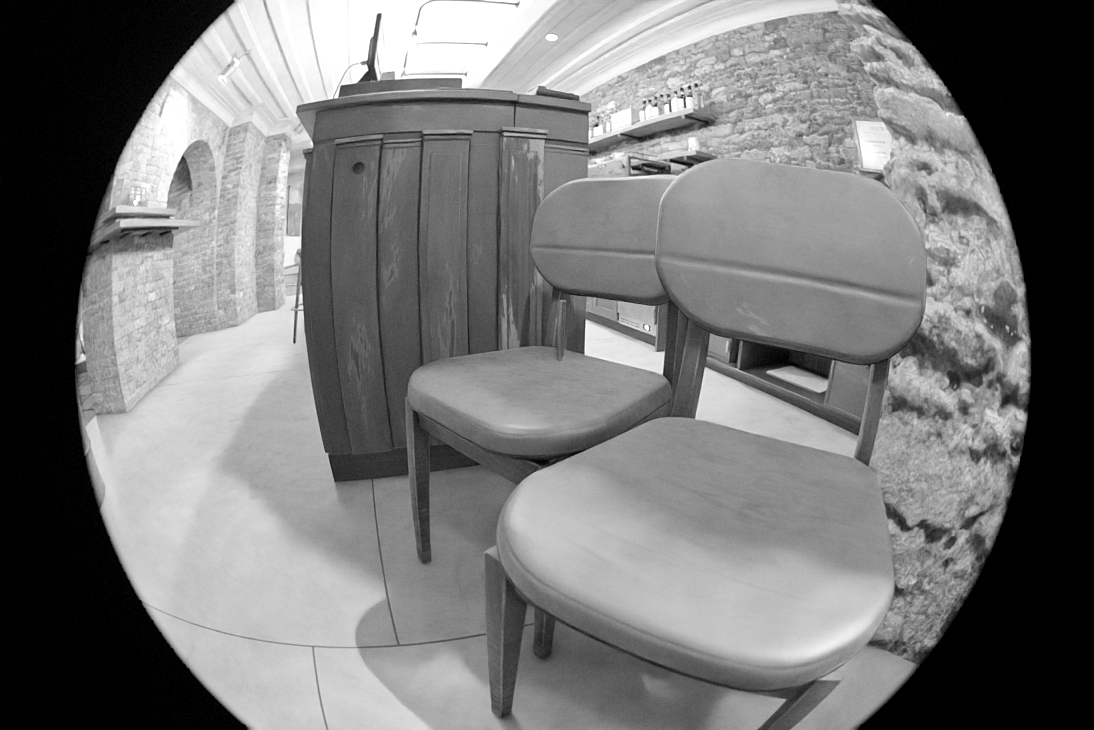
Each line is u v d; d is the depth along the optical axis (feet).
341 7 5.408
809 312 1.548
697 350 1.954
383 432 3.895
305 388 6.461
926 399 1.401
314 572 2.512
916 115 0.992
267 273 14.860
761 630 0.691
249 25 3.893
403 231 3.563
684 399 2.017
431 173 3.448
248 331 11.283
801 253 1.550
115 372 3.794
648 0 6.609
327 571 2.567
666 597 0.863
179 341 10.174
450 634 2.201
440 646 2.079
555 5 7.342
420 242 3.605
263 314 14.577
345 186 3.163
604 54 10.682
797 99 5.933
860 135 4.700
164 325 6.506
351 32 6.968
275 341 9.832
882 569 0.718
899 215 1.151
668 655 0.739
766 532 1.045
